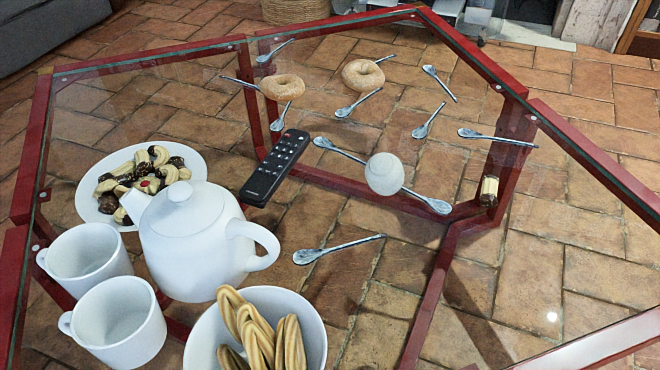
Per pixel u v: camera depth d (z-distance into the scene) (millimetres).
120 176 693
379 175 640
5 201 1209
